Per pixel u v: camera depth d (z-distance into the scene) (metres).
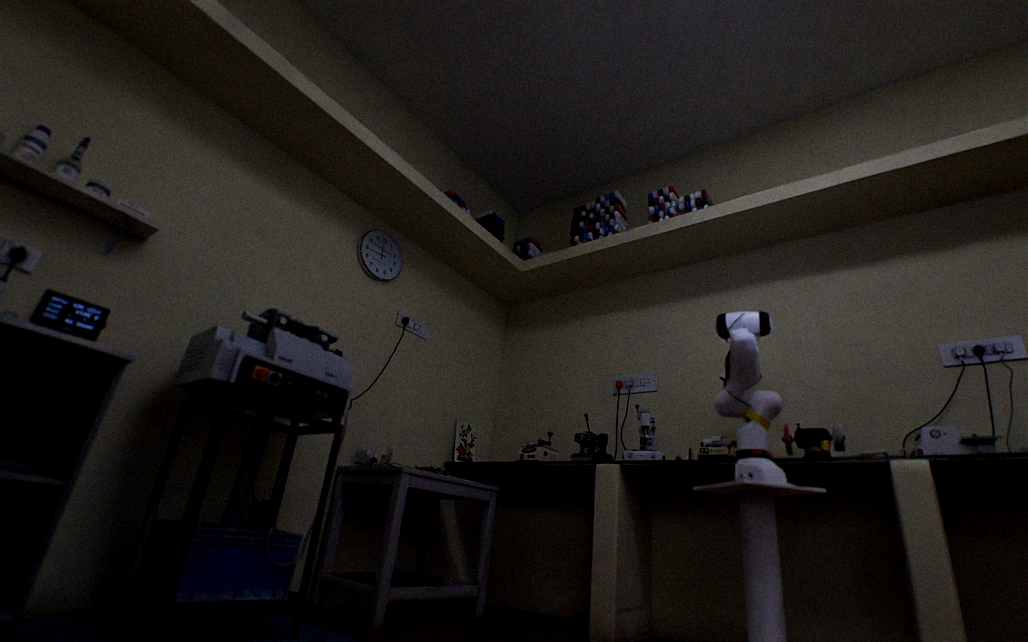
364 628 1.868
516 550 2.933
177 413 1.824
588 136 3.315
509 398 3.445
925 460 1.653
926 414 2.039
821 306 2.469
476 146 3.497
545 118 3.204
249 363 1.604
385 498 2.575
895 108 2.641
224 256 2.068
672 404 2.730
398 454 2.697
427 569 2.639
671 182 3.367
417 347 2.952
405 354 2.862
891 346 2.216
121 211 1.634
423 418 2.900
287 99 2.075
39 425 1.474
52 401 1.511
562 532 2.807
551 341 3.428
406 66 2.919
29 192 1.544
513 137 3.386
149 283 1.812
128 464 1.666
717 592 2.234
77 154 1.597
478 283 3.505
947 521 1.863
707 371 2.687
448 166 3.488
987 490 1.828
